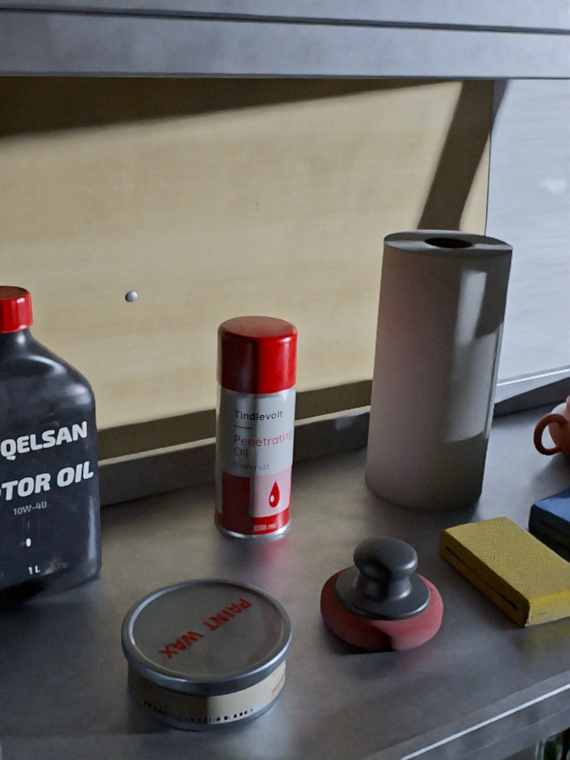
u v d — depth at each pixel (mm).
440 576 724
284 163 991
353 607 639
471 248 775
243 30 327
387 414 813
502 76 394
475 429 806
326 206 1044
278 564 731
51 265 905
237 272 1016
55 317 925
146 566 722
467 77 385
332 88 980
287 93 955
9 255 880
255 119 950
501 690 600
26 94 823
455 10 368
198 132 924
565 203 1240
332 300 1096
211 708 549
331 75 352
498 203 1177
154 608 605
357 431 931
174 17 314
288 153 988
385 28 357
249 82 928
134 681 571
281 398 728
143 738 548
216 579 636
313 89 969
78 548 678
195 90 902
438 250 763
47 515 653
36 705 571
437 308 758
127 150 894
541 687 574
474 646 642
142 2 304
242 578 711
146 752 538
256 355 707
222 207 976
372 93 1008
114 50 307
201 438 1064
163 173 924
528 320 1280
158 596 618
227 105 927
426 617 638
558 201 1232
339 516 807
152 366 1000
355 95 998
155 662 554
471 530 745
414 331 772
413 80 1028
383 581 638
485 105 1096
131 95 872
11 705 570
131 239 938
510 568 694
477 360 779
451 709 582
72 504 663
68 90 840
